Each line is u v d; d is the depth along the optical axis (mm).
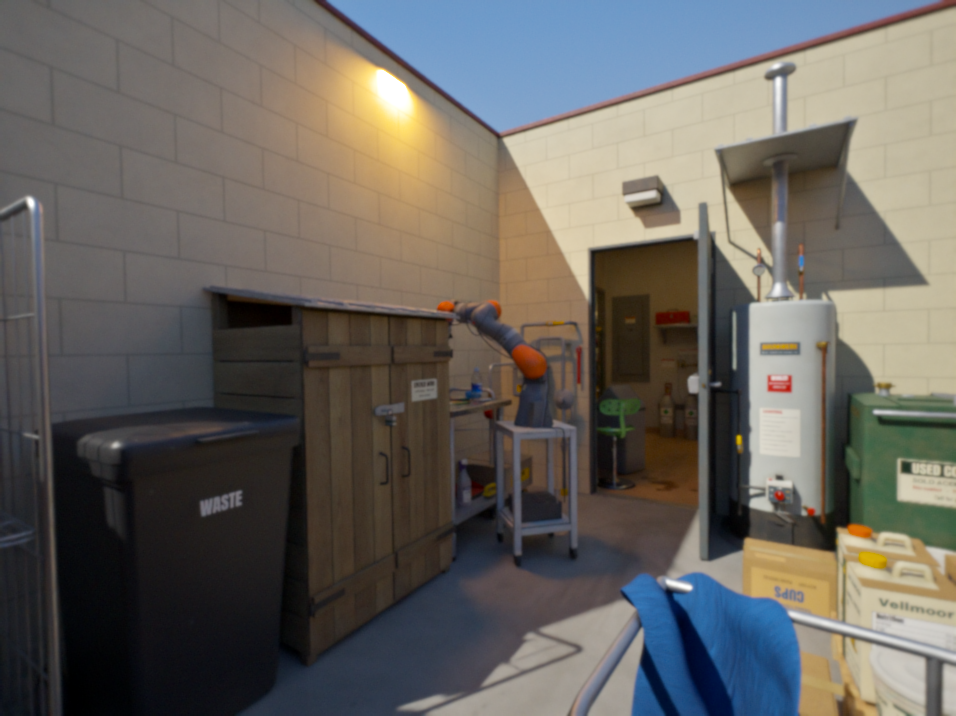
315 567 1837
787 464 2709
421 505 2383
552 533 3051
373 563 2101
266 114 2372
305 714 1596
